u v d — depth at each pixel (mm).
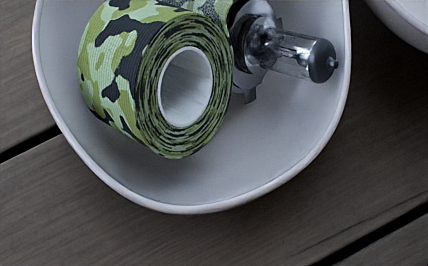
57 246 407
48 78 363
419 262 408
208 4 370
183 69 379
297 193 417
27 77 432
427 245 411
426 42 377
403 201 417
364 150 424
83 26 402
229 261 406
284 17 416
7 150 422
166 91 386
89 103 377
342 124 428
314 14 400
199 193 383
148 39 339
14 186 415
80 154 347
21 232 408
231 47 367
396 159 423
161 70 345
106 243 408
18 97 428
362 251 409
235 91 399
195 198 377
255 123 410
